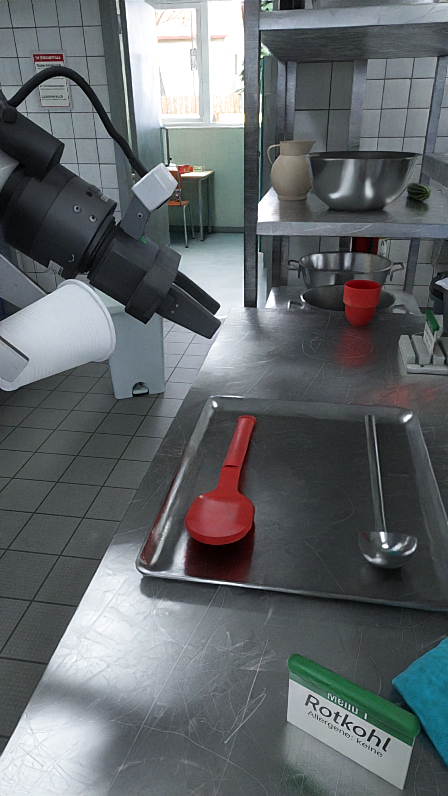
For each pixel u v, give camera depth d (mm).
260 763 442
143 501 738
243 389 1035
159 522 679
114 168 3697
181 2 6136
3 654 1559
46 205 465
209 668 516
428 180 2063
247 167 1346
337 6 1333
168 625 559
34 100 3584
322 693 430
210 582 586
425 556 639
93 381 3140
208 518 671
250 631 552
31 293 436
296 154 1668
